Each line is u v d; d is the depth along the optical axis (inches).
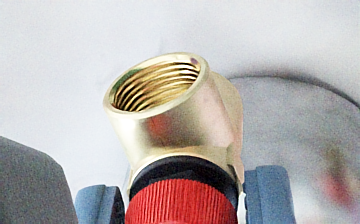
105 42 16.80
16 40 16.99
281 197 8.73
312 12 16.01
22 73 17.36
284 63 16.61
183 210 8.54
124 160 18.18
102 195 9.24
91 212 8.90
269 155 14.47
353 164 14.92
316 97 16.09
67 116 17.77
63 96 17.53
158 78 10.09
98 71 17.15
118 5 16.36
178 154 9.25
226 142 9.64
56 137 18.07
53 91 17.50
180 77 10.04
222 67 16.80
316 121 15.45
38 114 17.82
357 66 16.48
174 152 9.27
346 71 16.56
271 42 16.42
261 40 16.42
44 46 16.99
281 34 16.31
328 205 14.09
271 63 16.64
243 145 14.69
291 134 14.96
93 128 17.85
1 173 2.32
